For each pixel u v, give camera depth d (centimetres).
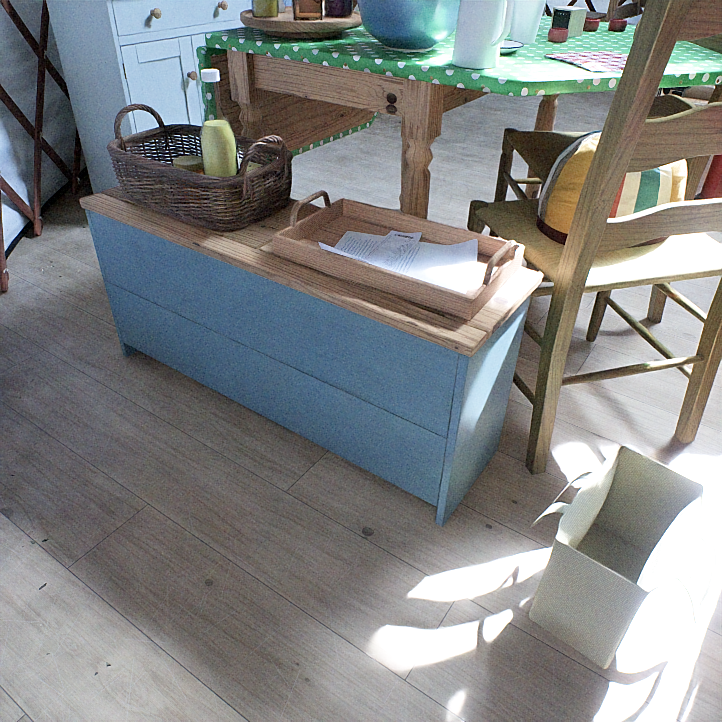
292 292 112.2
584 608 93.9
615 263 117.2
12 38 215.3
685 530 97.8
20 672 95.7
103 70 209.0
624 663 99.1
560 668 98.3
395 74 124.3
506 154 193.0
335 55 130.1
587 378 124.6
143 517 121.2
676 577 90.2
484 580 111.3
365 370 111.1
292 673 96.8
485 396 112.3
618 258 118.9
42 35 226.5
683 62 131.5
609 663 96.8
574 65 124.3
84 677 95.4
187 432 141.3
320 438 130.1
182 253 126.2
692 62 131.8
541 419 125.2
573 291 109.3
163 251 129.8
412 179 138.8
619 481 114.3
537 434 127.3
